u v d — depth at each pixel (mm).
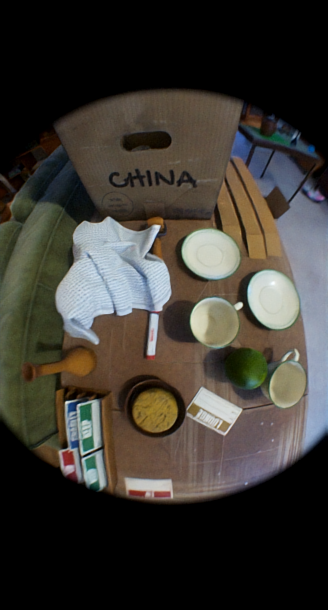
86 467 152
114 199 293
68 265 395
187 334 275
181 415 216
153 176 242
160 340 273
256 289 287
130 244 290
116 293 246
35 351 266
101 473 166
